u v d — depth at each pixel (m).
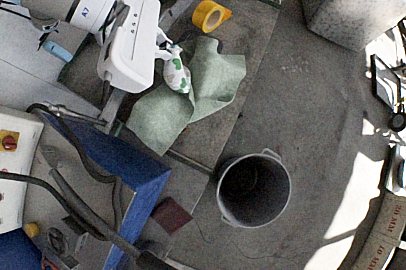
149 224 0.645
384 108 1.050
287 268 0.872
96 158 0.327
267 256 0.914
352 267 0.753
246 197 0.960
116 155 0.435
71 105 0.558
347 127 1.053
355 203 0.923
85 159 0.266
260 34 0.433
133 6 0.202
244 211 0.768
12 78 0.268
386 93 1.072
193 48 0.427
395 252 0.509
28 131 0.252
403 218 0.540
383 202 0.857
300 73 1.155
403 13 0.441
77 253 0.239
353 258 0.797
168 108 0.353
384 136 1.001
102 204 0.261
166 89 0.381
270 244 0.934
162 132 0.356
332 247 0.865
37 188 0.271
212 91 0.390
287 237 0.934
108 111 0.376
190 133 0.391
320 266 0.836
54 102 0.466
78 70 0.447
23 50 0.270
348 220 0.900
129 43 0.194
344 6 0.760
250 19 0.445
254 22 0.443
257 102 1.130
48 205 0.262
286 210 0.978
